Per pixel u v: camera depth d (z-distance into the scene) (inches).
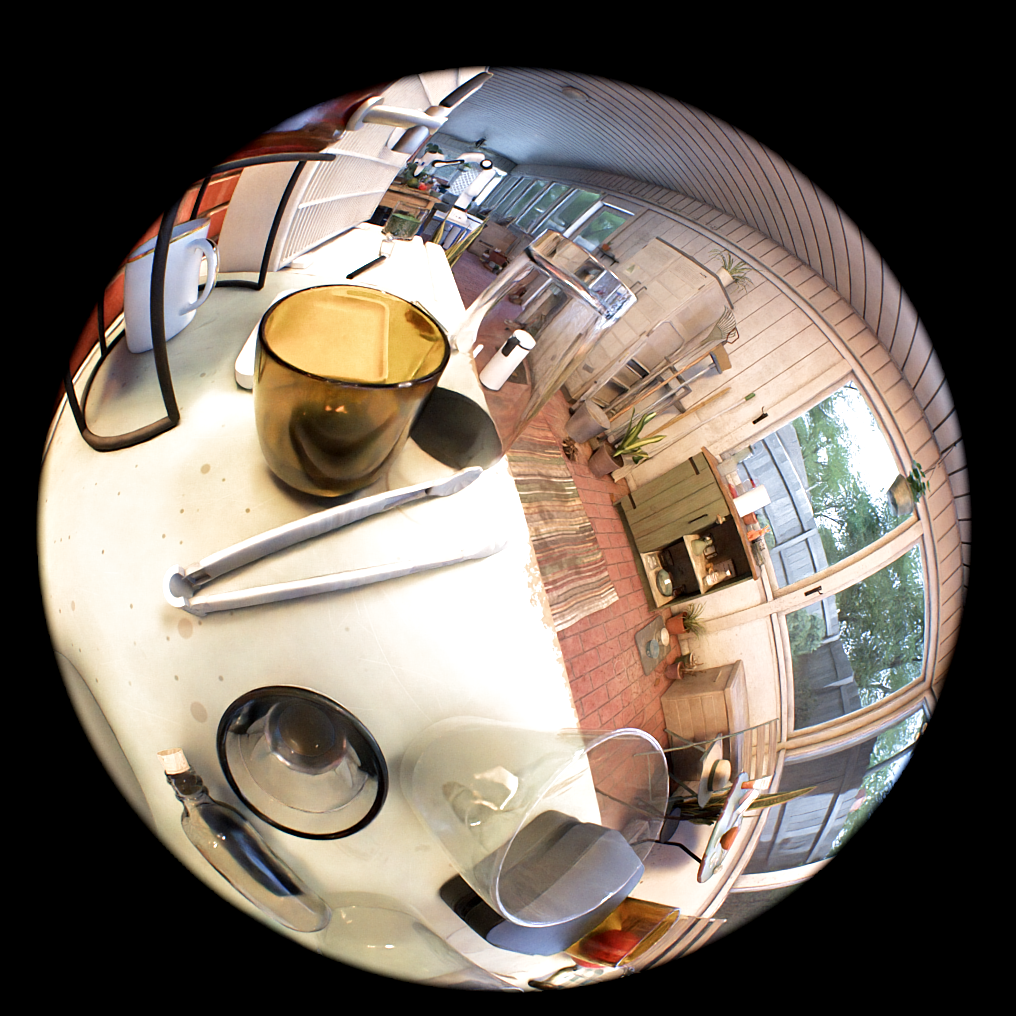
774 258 30.74
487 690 5.61
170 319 2.43
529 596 7.26
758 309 45.95
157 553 2.59
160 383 2.16
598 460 77.94
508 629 6.53
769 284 38.71
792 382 44.57
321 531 4.60
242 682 3.02
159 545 2.66
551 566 56.43
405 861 2.73
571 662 50.09
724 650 63.95
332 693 3.94
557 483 68.59
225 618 3.26
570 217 99.51
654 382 81.67
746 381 56.51
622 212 74.57
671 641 73.61
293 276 6.58
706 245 50.24
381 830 2.98
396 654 4.92
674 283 53.62
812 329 33.11
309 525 4.12
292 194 2.98
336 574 4.04
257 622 3.63
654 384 81.97
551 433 76.54
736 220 32.98
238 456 4.27
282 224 4.17
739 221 32.21
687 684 61.13
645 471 87.56
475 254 136.76
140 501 2.44
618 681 54.96
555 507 64.45
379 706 4.30
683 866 20.27
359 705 4.11
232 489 4.03
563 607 53.90
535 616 7.12
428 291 12.66
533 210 122.88
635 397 88.26
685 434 75.25
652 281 59.10
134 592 1.98
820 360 34.70
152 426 2.61
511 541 6.23
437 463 7.27
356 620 4.76
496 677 5.85
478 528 7.21
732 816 18.98
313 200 4.43
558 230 108.62
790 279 30.27
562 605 53.97
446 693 5.11
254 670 3.26
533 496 61.64
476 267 120.44
